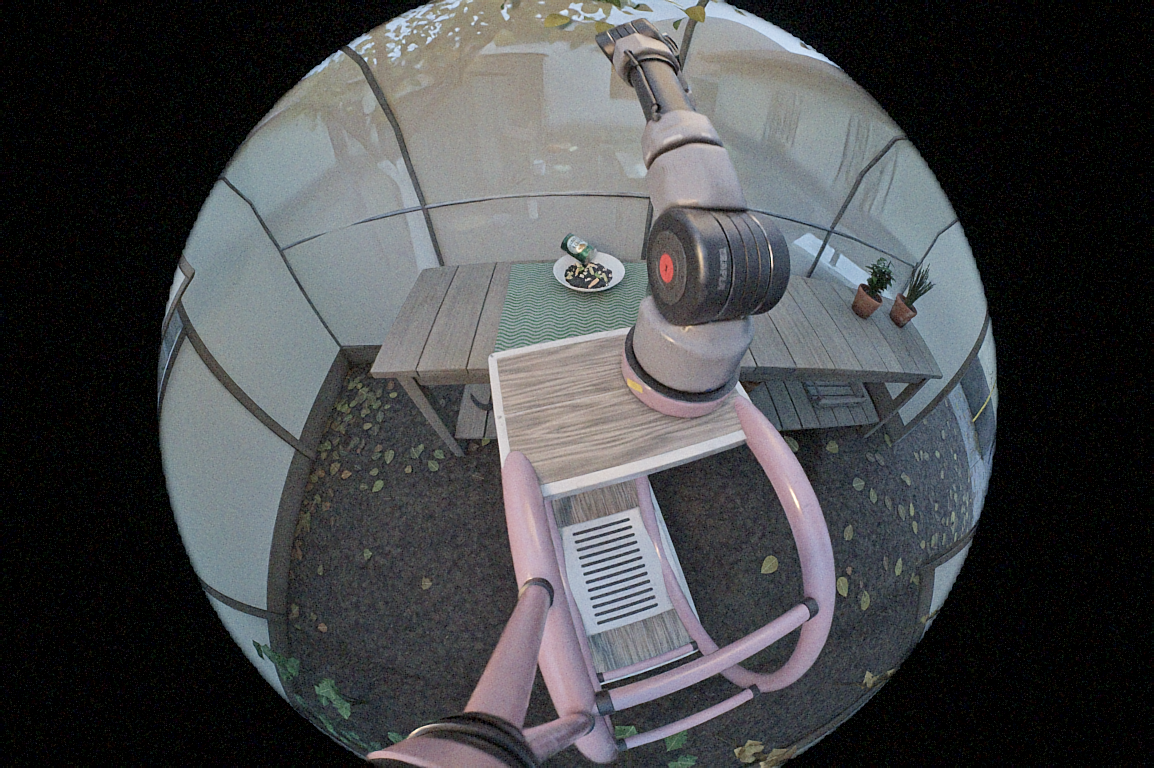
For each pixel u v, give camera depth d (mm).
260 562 846
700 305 274
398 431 1527
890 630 707
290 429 1241
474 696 97
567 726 146
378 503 1299
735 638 967
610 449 394
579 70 595
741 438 402
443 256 1272
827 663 742
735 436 404
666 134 259
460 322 948
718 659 253
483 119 754
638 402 435
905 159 452
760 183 936
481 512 1301
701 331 324
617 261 1058
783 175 878
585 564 945
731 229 250
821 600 271
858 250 1114
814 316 1000
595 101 722
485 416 1354
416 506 1303
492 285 1059
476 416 1353
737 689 785
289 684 548
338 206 942
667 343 344
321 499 1282
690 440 400
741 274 258
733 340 333
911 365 879
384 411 1599
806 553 299
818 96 459
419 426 1547
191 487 494
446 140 808
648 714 761
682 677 245
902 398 1138
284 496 1131
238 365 874
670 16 344
